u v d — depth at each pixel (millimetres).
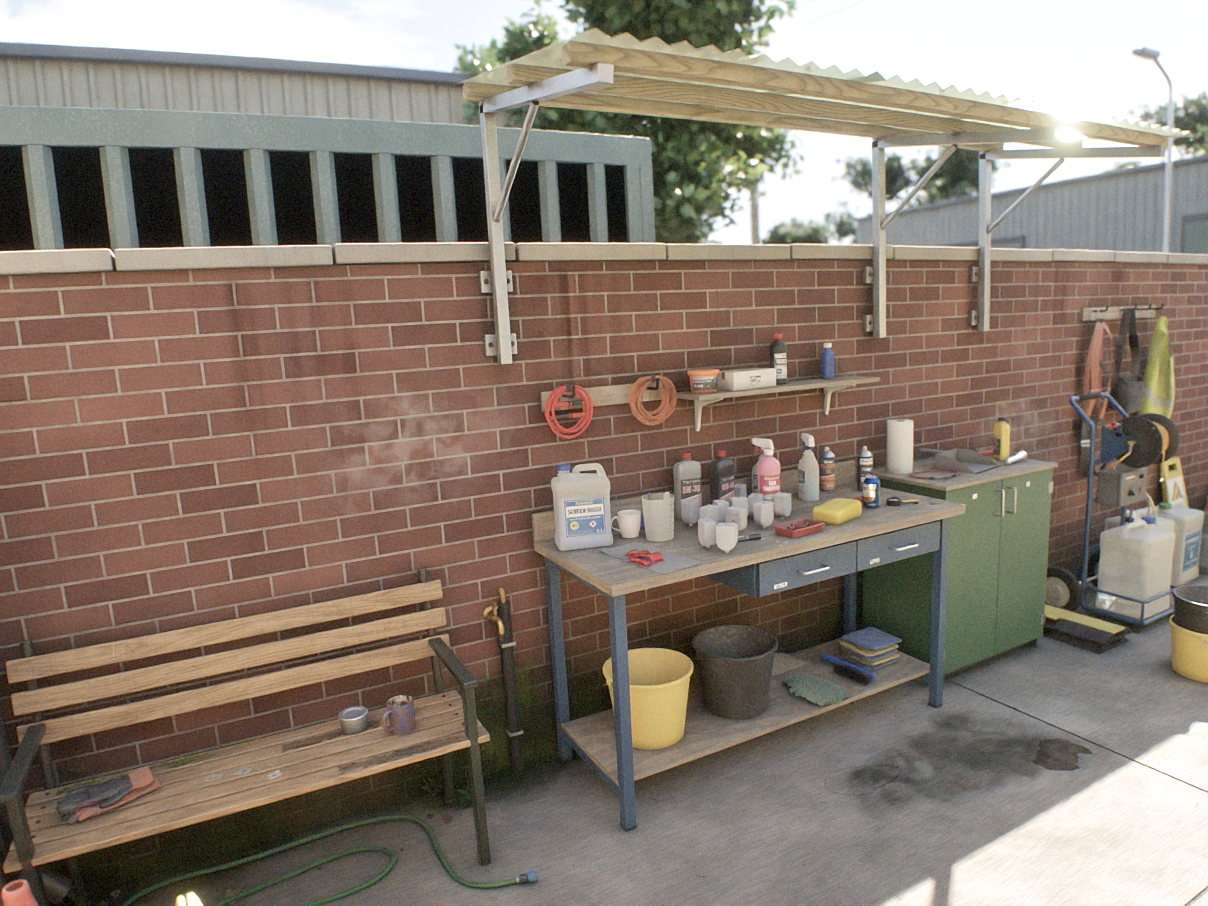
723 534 2473
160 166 3088
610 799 2629
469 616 2707
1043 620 3550
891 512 2885
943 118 2808
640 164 4069
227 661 2257
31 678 2032
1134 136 2799
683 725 2695
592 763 2629
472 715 2236
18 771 1789
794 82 2038
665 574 2313
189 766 2158
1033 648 3584
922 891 2097
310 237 3396
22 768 1803
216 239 3222
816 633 3503
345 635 2413
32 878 1750
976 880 2120
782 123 2944
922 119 2758
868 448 3504
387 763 2136
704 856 2310
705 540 2524
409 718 2288
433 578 2628
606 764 2563
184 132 3086
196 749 2339
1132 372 4368
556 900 2158
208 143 3132
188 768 2139
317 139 3327
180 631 2206
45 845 1797
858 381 3151
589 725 2827
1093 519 4459
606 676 2648
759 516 2730
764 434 3212
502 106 2290
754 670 2752
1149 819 2306
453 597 2671
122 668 2215
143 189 3071
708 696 2851
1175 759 2605
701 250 2926
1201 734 2743
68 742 2169
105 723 2105
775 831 2406
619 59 1797
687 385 3004
